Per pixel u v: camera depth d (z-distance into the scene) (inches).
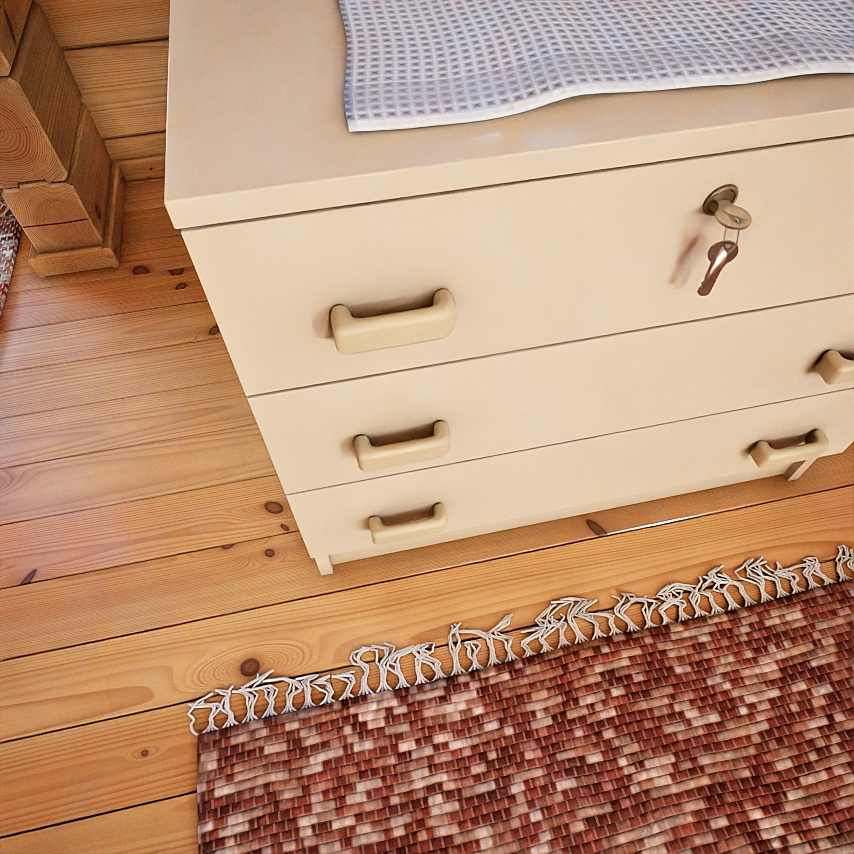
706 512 33.99
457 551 32.90
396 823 25.93
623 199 15.67
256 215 13.81
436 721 28.08
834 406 27.19
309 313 16.55
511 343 19.26
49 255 43.69
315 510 25.09
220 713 28.61
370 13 17.55
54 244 43.71
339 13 17.86
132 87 46.01
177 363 40.35
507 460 25.05
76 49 43.77
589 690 28.74
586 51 16.21
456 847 25.44
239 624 30.89
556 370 20.87
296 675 29.50
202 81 15.83
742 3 17.66
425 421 21.68
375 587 31.87
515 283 17.24
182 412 38.16
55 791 26.94
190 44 16.93
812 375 24.65
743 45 16.34
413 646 30.06
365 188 13.83
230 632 30.68
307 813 26.16
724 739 27.54
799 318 21.36
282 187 13.40
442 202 14.63
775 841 25.44
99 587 32.03
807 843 25.39
